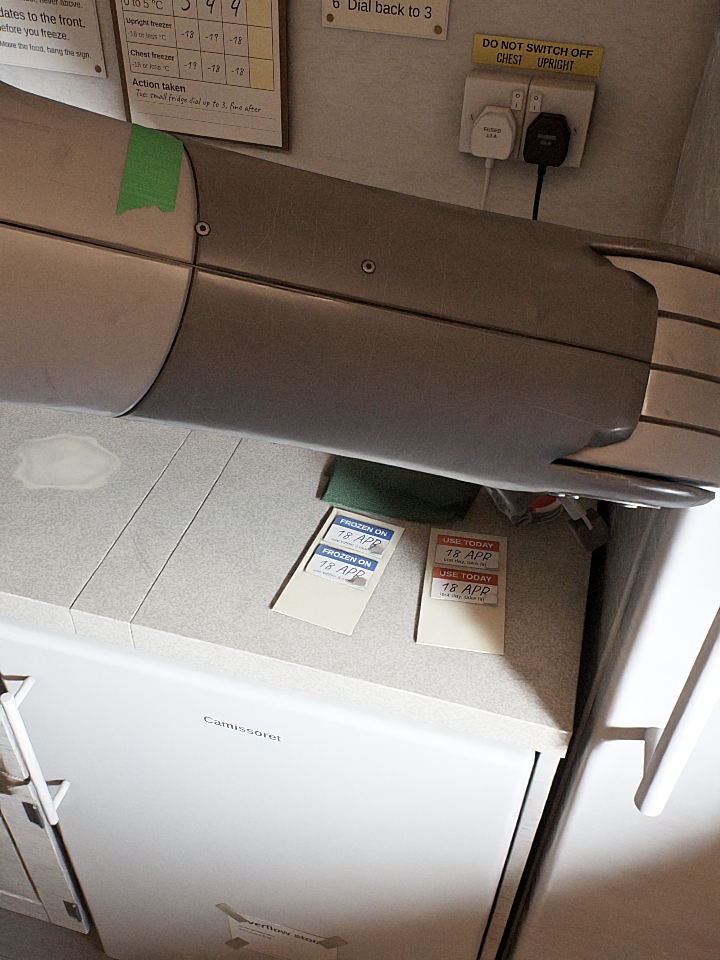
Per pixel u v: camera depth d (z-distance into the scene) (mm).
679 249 281
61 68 1187
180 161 239
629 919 905
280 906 1114
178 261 231
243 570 867
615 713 708
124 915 1276
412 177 1156
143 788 1010
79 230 223
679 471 281
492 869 916
